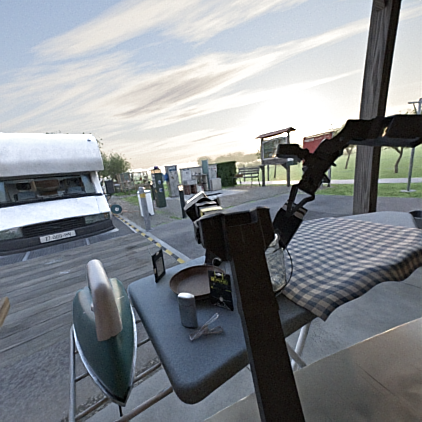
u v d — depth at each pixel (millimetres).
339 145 489
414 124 428
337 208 4612
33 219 4327
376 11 1804
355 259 629
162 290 574
